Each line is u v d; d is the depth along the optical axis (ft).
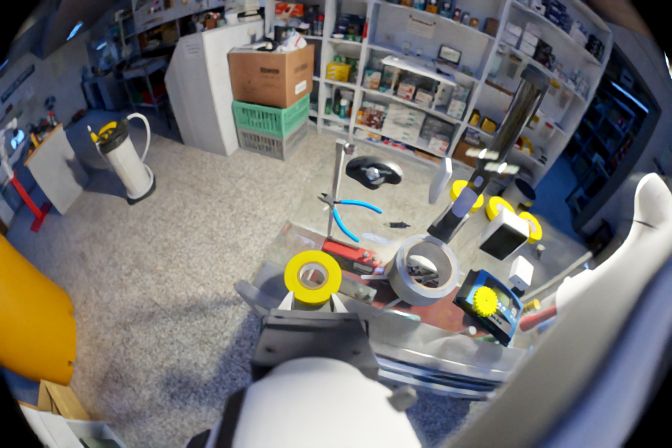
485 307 0.916
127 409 2.023
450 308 2.699
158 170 5.873
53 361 1.316
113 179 5.512
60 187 3.932
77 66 6.738
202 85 4.525
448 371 0.920
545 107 4.089
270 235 4.902
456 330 2.510
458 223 1.298
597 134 6.910
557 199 7.132
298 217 5.260
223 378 3.034
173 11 4.658
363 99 6.578
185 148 6.578
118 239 4.275
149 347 3.023
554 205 6.814
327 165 6.442
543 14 2.010
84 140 7.164
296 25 4.753
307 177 6.077
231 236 4.782
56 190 3.762
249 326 3.695
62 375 1.433
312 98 7.241
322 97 6.307
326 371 0.314
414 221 5.498
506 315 0.977
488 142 5.864
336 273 1.133
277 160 6.413
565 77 2.784
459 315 2.639
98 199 4.934
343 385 0.242
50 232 3.747
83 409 1.358
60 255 3.462
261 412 0.191
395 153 6.939
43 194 4.615
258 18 4.587
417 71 3.949
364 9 4.400
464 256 4.990
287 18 4.858
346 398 0.218
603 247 4.565
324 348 0.416
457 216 1.275
